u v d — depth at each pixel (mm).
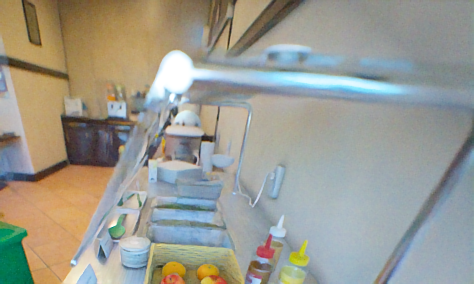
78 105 5124
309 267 769
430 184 422
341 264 627
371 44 578
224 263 704
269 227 1037
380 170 528
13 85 3652
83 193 4056
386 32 538
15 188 4055
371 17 585
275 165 1034
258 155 1328
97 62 5189
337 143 676
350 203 610
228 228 993
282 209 988
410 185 458
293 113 952
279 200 1023
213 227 983
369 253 541
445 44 414
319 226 732
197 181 1354
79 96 5530
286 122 1009
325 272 688
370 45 581
